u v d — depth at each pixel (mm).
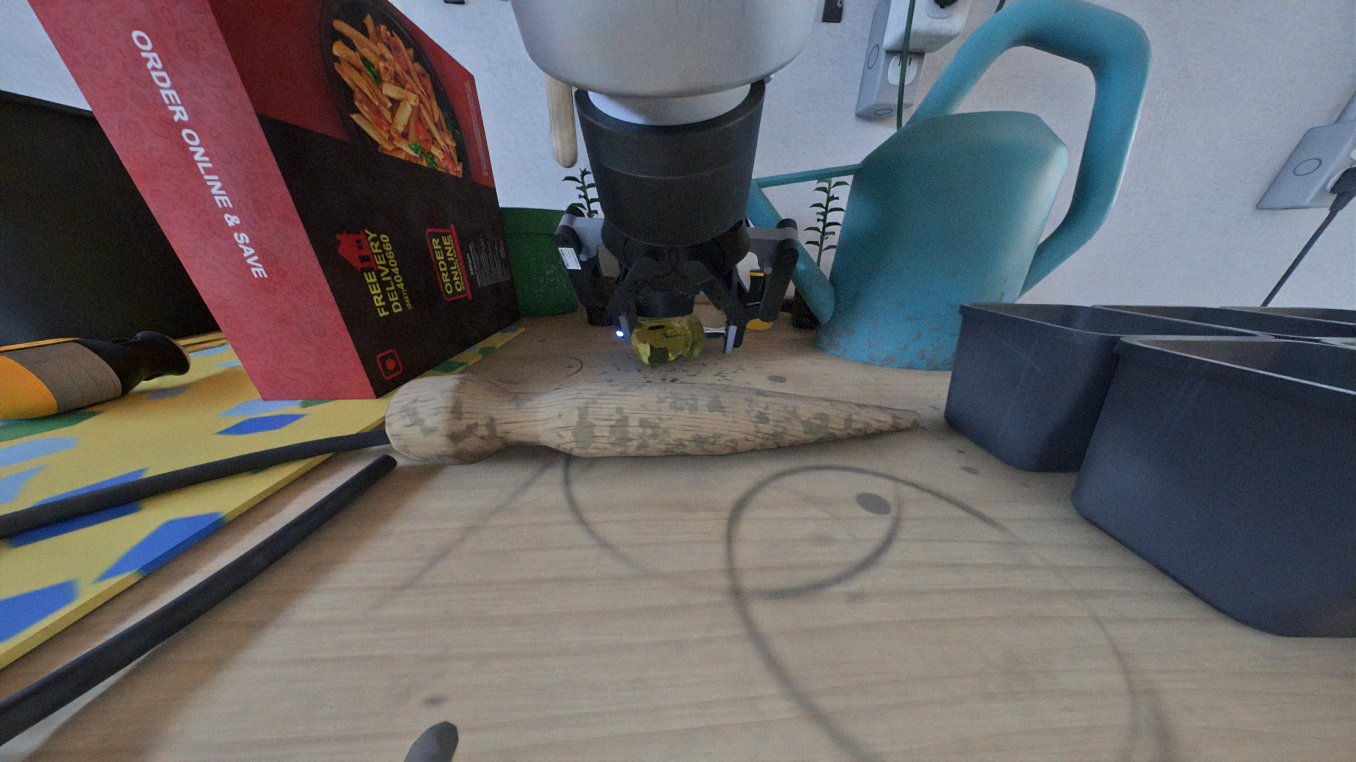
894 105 416
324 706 68
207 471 121
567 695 70
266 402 182
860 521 114
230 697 69
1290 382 72
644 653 77
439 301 239
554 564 98
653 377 233
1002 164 199
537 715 67
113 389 178
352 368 178
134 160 136
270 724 65
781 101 445
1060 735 65
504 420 126
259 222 148
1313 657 78
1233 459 81
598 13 80
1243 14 431
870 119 458
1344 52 454
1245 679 74
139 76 126
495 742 63
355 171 175
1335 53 454
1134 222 534
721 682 72
